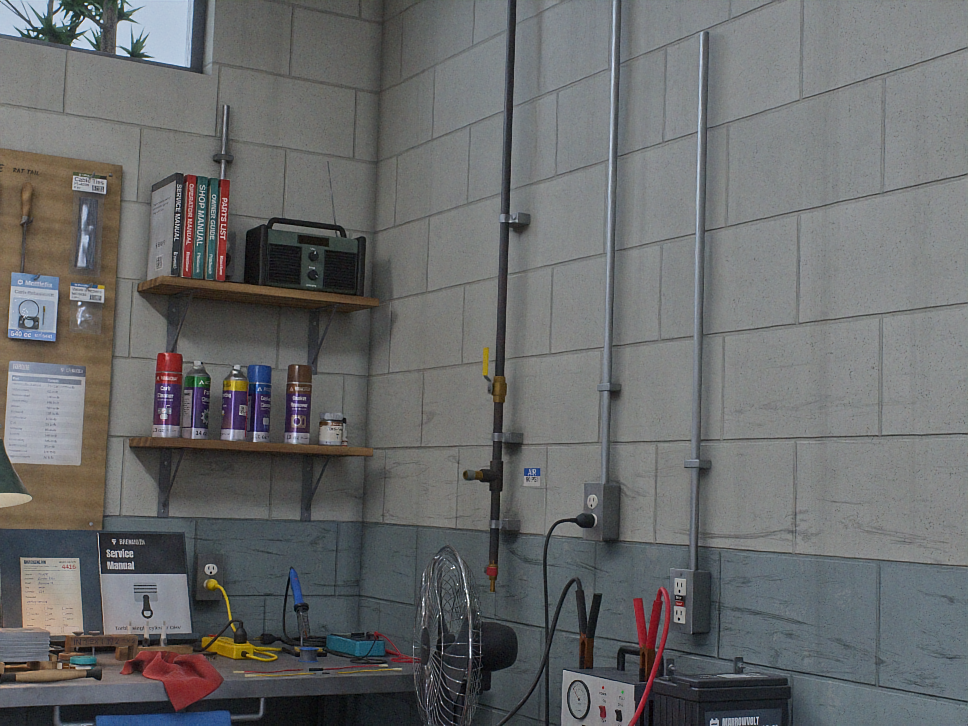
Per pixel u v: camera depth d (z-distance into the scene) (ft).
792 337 8.658
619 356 10.162
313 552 13.239
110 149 12.528
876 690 7.884
